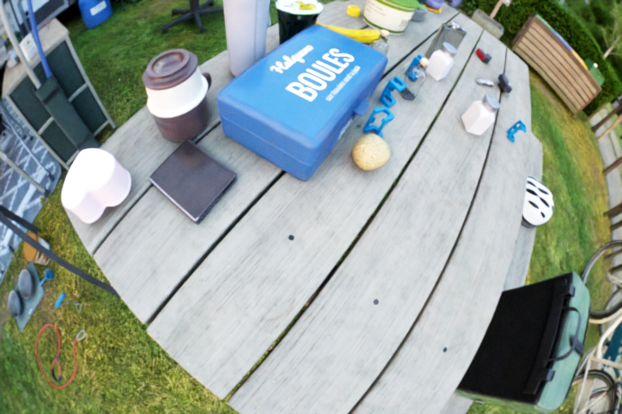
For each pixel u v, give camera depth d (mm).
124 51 1459
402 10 528
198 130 388
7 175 923
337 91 353
